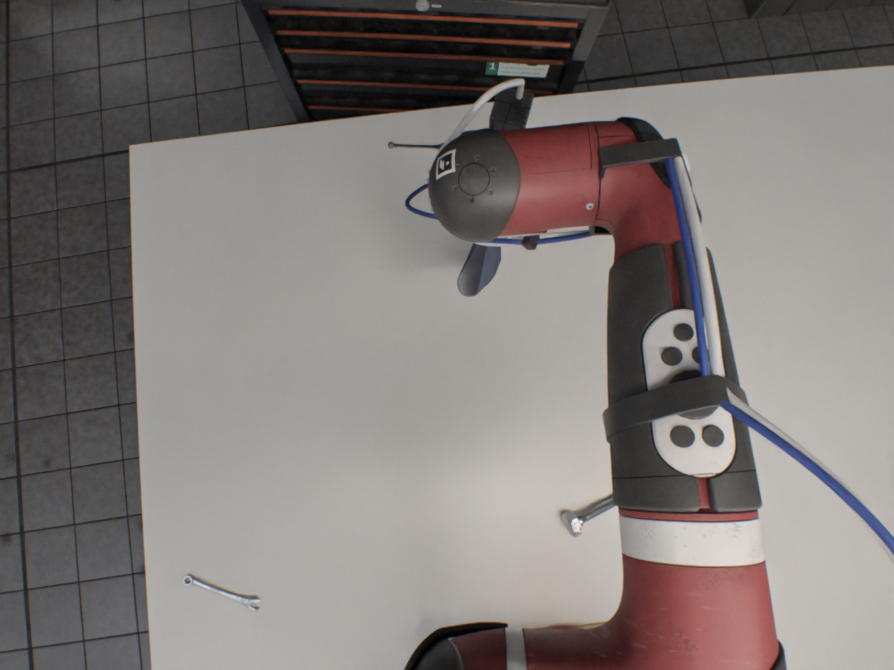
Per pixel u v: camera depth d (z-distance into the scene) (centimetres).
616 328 35.2
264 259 100.3
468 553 92.4
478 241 42.4
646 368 32.3
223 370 97.1
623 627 30.4
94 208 182.7
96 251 180.4
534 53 101.8
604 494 94.0
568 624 90.6
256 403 96.2
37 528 166.1
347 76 111.8
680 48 193.4
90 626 161.7
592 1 87.2
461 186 37.6
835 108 105.9
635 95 106.0
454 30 96.6
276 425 95.6
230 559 92.0
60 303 177.5
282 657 89.6
